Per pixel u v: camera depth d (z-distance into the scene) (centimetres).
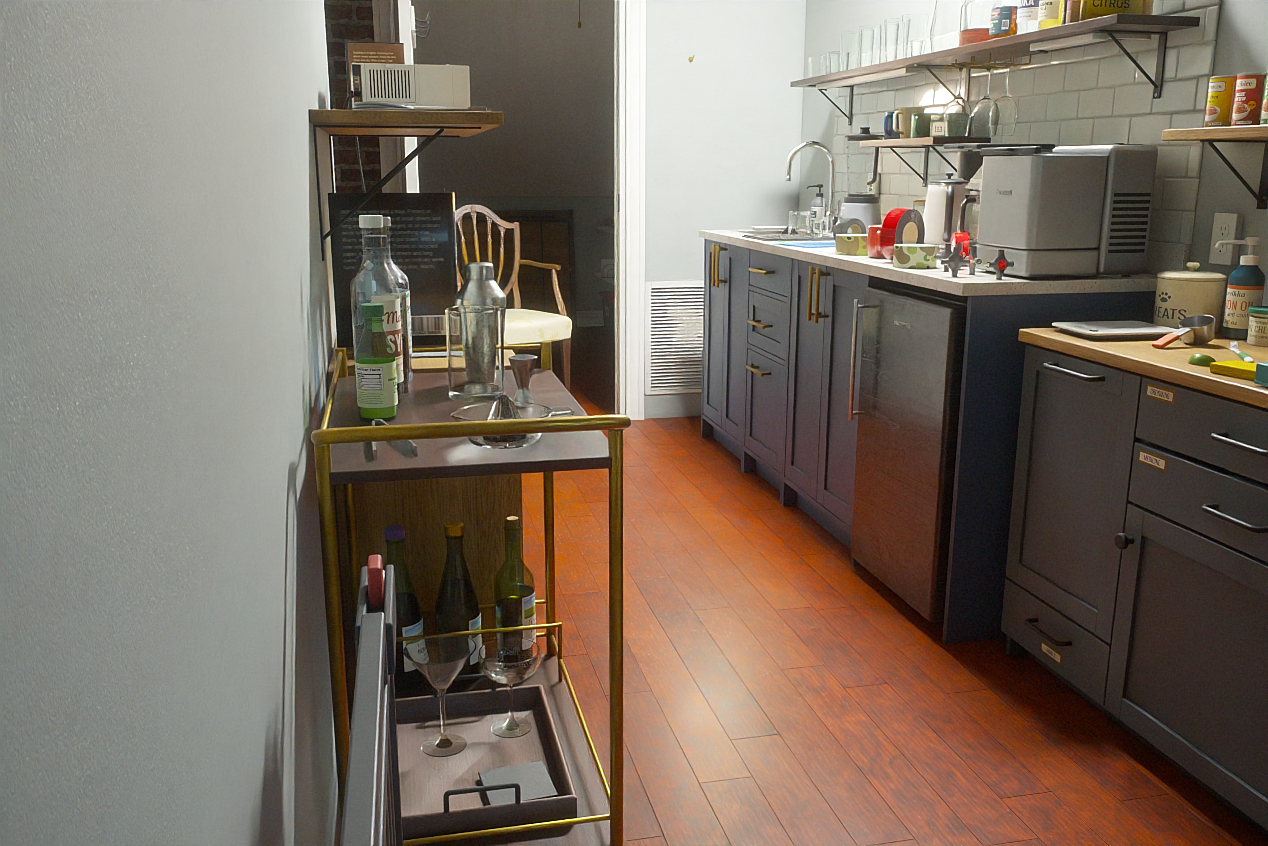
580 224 794.8
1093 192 254.0
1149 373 205.8
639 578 314.0
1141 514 211.9
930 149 380.4
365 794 66.8
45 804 35.5
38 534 36.2
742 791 206.9
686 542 344.2
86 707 40.6
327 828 147.2
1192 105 256.5
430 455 137.6
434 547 206.2
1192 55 255.7
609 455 137.7
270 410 105.3
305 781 120.7
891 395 287.8
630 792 206.5
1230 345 220.3
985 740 225.6
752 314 403.3
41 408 37.2
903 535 285.1
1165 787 208.7
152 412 54.1
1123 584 218.2
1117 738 226.6
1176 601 204.6
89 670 41.2
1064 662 239.2
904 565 285.4
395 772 112.3
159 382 56.1
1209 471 193.5
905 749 222.0
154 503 53.5
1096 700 228.7
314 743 134.2
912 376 275.7
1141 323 243.8
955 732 228.8
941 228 326.4
